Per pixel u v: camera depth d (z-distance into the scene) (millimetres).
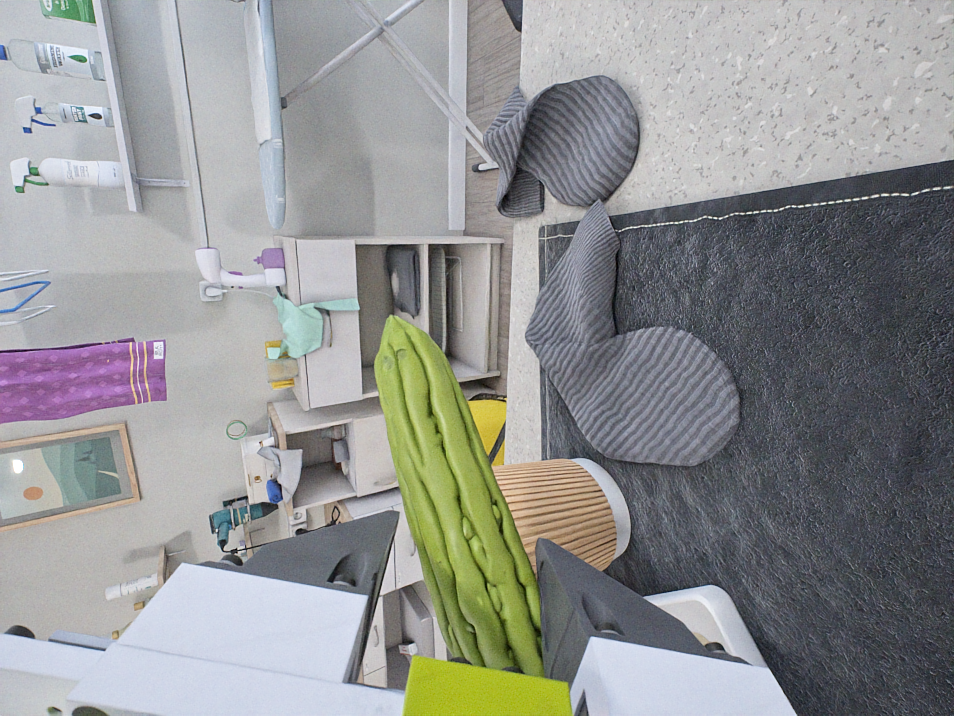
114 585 1762
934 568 175
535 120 318
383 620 2076
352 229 2010
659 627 120
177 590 97
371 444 1916
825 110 191
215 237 1767
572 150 310
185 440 1891
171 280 1732
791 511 217
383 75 1918
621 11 270
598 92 285
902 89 170
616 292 294
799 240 201
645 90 262
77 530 1782
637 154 272
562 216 334
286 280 1688
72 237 1564
